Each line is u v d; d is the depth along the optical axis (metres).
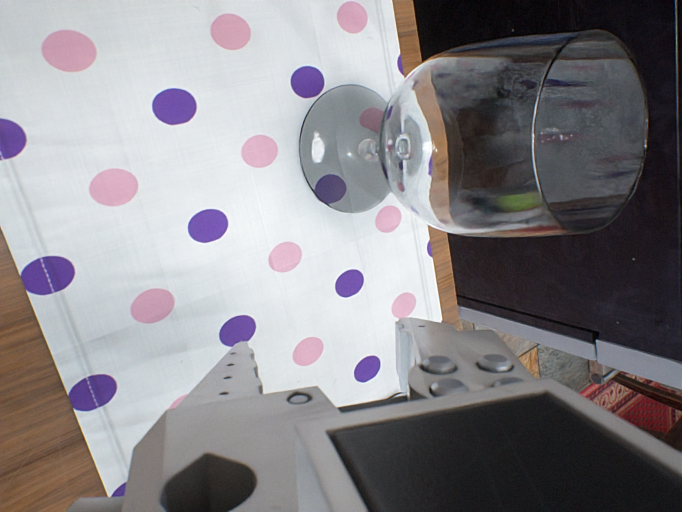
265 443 0.076
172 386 0.251
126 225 0.230
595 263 0.662
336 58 0.276
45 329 0.218
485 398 0.056
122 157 0.225
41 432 0.223
